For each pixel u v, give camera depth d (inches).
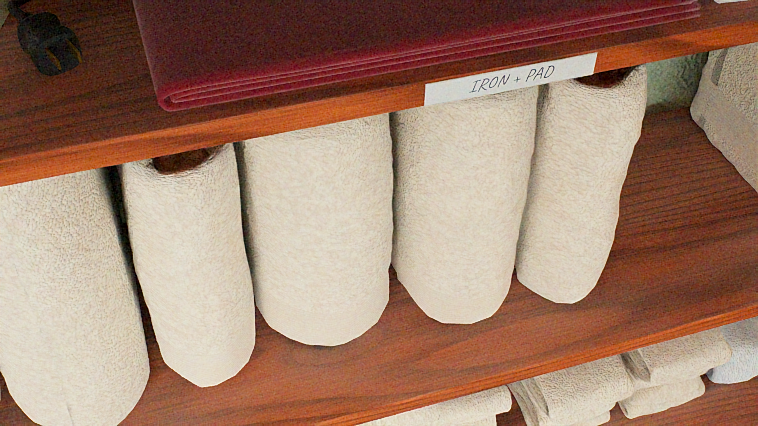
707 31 23.81
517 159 28.30
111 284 27.49
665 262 36.00
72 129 20.50
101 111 20.96
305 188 27.20
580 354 32.88
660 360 42.86
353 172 27.16
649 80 42.28
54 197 23.84
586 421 45.40
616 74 29.18
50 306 25.65
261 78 21.24
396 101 22.09
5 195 22.69
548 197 31.28
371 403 31.19
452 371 32.18
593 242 31.92
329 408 31.02
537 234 32.73
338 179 27.04
